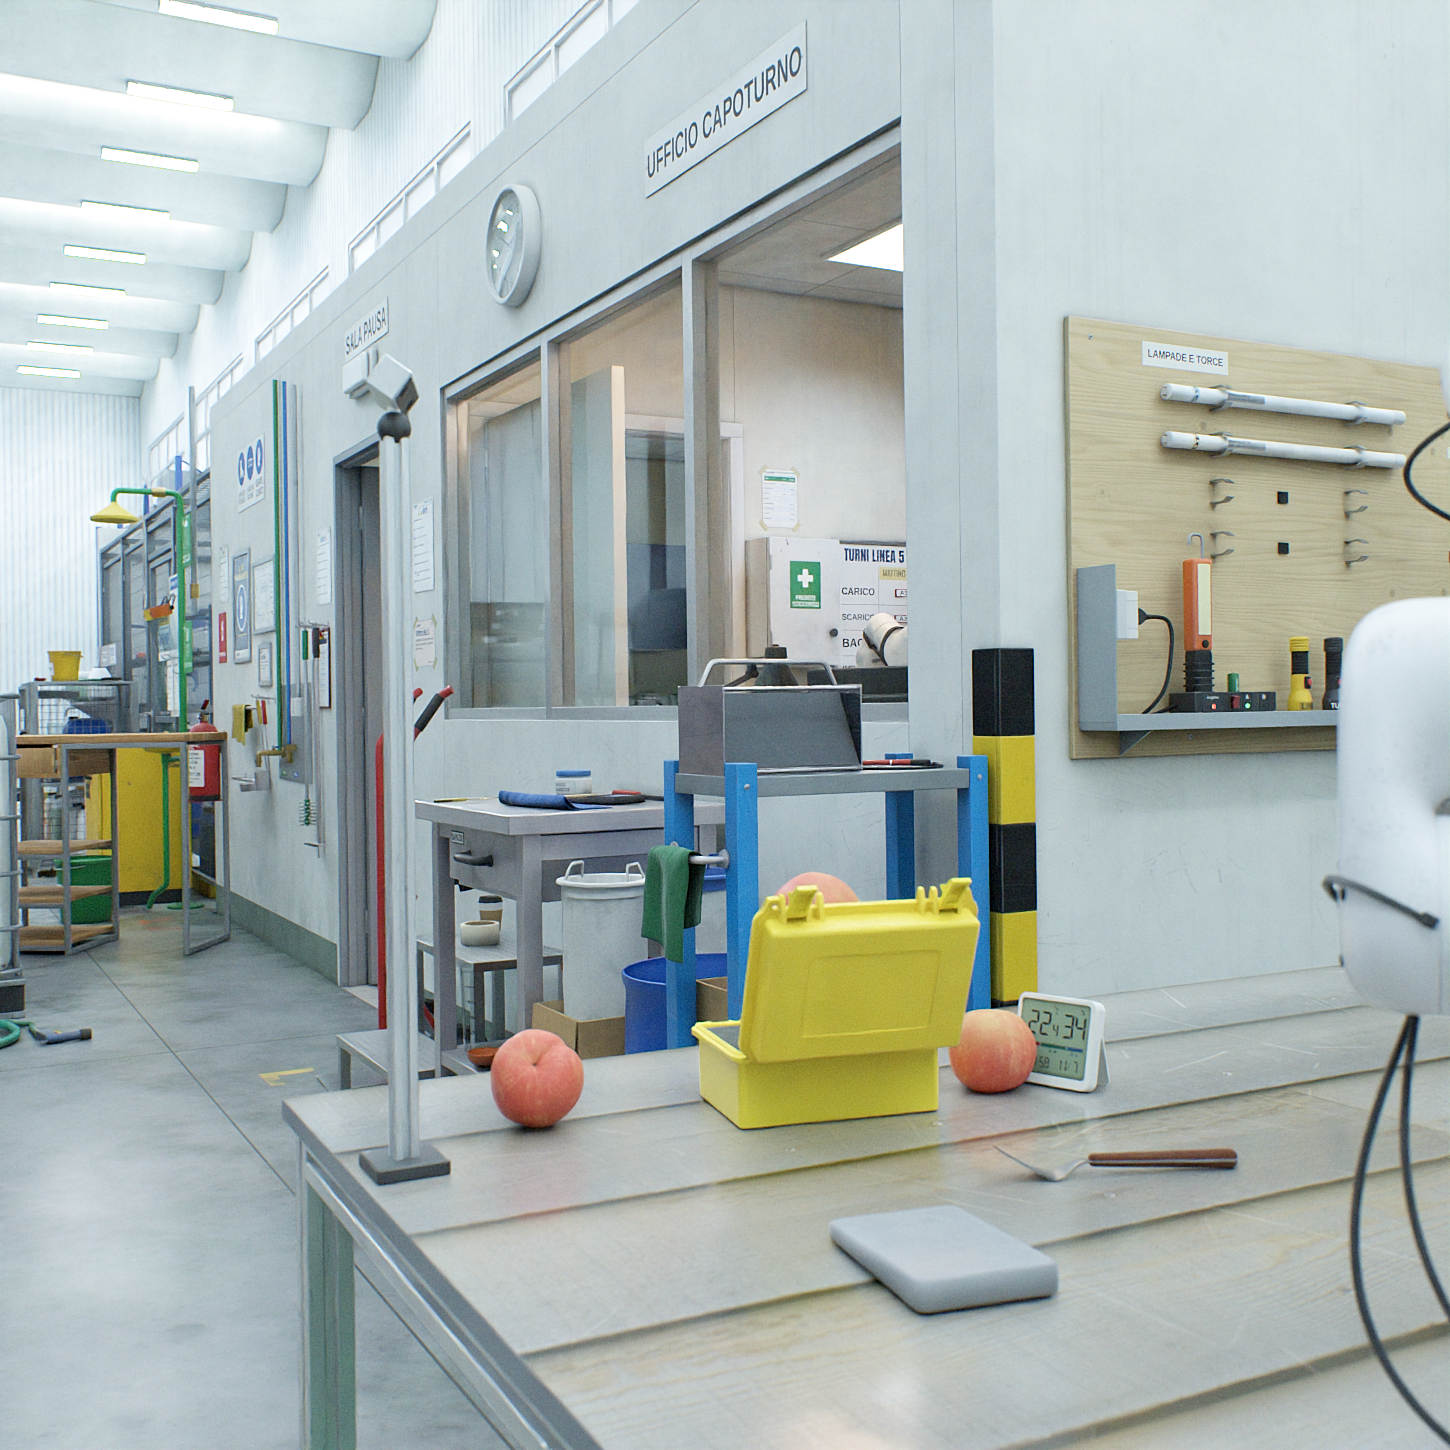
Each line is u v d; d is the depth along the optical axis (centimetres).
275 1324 271.0
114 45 1468.1
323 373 612.1
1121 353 254.0
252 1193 344.7
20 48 1444.5
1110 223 254.5
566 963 285.8
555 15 1161.0
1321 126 278.7
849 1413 80.2
